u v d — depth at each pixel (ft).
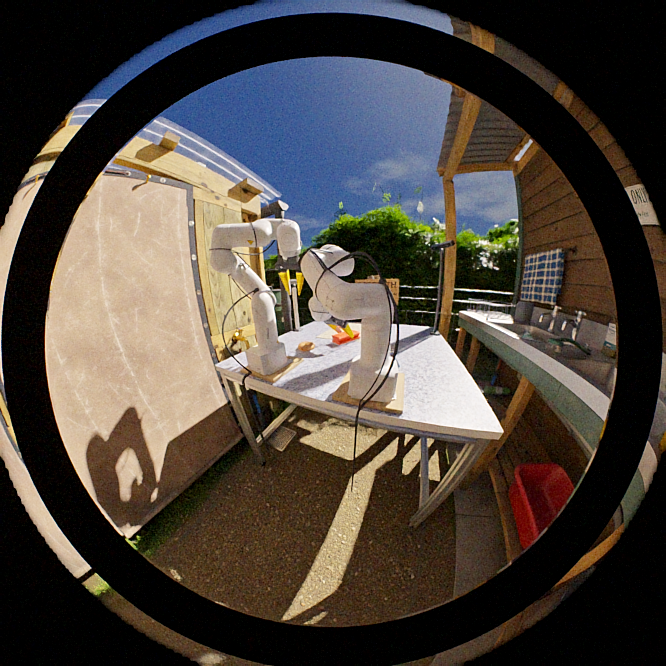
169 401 1.890
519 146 1.191
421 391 1.388
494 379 3.467
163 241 1.571
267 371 1.759
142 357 1.547
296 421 4.228
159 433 1.694
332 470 2.851
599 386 0.396
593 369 0.657
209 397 2.547
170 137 0.924
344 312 1.019
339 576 1.139
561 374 0.766
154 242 1.464
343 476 2.714
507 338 1.670
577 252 1.062
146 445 1.483
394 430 1.203
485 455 1.709
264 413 3.971
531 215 1.945
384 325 1.186
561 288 1.568
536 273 2.031
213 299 2.523
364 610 0.670
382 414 1.166
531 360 1.185
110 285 1.087
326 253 1.375
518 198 2.118
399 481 2.490
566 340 0.907
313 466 2.947
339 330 2.866
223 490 2.266
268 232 1.453
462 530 1.398
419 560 1.189
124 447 1.192
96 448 0.843
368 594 0.874
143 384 1.553
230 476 2.574
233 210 2.482
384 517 1.912
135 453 1.312
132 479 1.164
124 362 1.328
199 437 2.315
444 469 2.527
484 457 1.716
